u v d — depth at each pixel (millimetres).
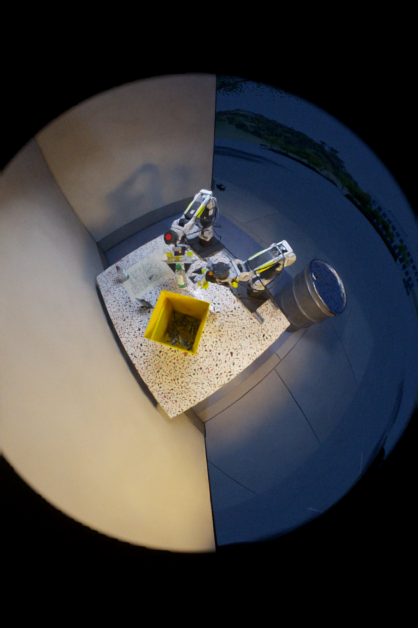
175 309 797
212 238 939
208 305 604
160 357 795
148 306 877
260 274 692
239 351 802
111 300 914
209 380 752
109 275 984
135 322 862
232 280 609
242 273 542
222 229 2268
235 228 2287
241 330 841
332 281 988
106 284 958
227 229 2271
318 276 998
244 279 590
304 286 1077
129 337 831
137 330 846
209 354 800
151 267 993
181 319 820
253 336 828
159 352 804
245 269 572
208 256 1018
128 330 846
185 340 824
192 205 600
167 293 613
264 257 528
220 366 776
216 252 1031
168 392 729
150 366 777
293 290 1257
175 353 803
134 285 947
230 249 2105
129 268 997
